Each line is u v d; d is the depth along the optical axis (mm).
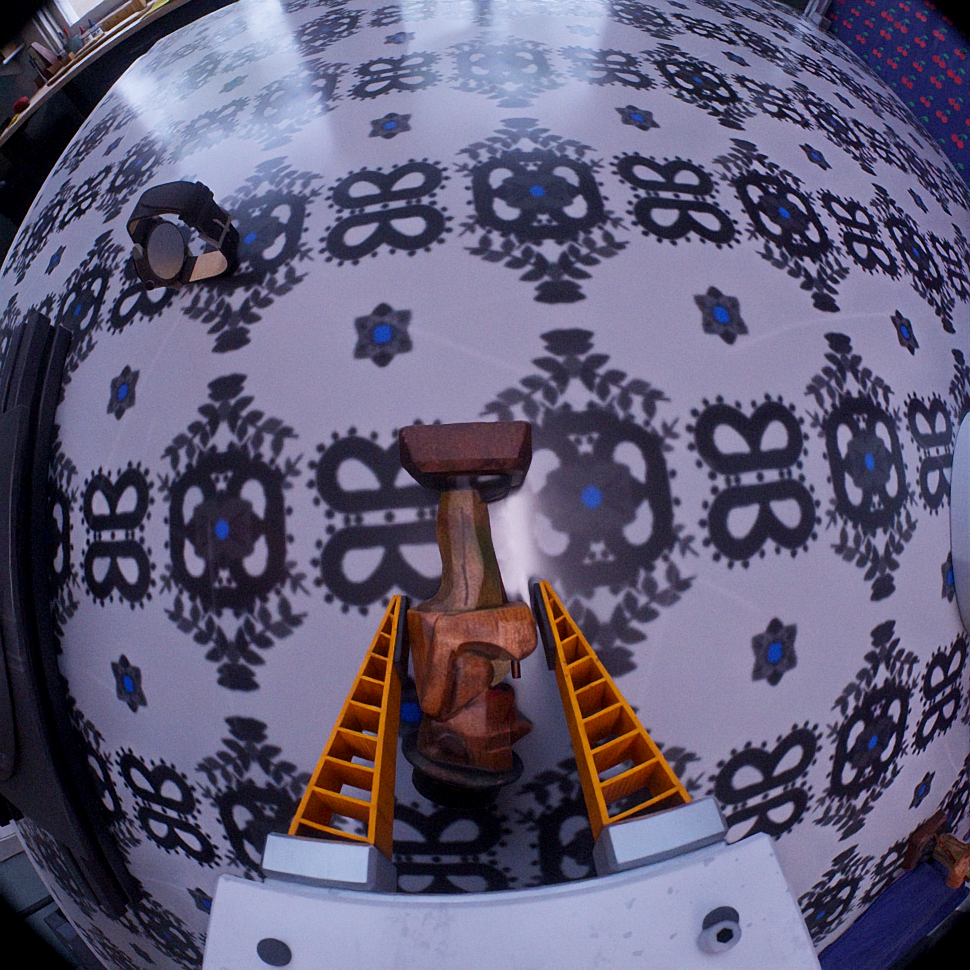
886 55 240
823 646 166
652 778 88
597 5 269
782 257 203
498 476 148
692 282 199
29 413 168
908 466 180
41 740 116
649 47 248
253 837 152
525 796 159
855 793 147
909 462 181
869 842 136
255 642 172
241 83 250
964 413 186
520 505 181
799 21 314
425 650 138
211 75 262
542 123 221
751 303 197
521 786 160
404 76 236
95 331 204
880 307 198
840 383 189
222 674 169
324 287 201
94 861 112
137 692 166
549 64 237
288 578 177
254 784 159
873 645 164
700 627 171
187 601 175
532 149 216
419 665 141
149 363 197
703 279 199
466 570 143
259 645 172
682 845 61
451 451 139
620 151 216
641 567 176
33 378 170
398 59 243
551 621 135
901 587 169
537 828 156
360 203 210
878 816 140
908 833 131
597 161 214
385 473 184
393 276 201
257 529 181
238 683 168
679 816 68
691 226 205
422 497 182
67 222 232
